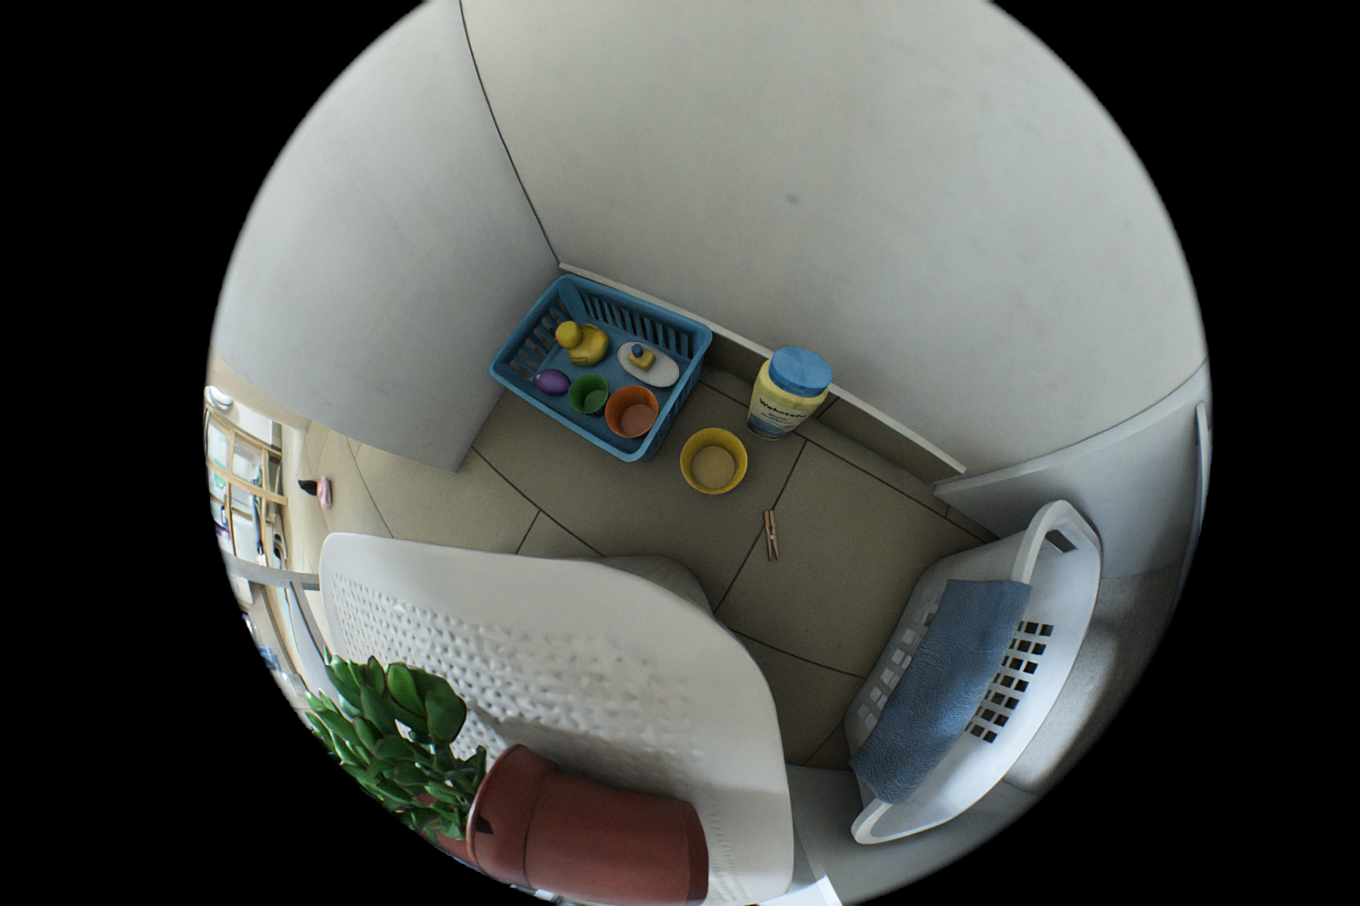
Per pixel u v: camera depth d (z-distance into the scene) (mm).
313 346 116
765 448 453
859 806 147
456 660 100
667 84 129
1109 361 85
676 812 55
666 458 448
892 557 399
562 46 93
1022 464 246
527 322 403
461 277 291
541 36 77
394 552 111
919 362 257
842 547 407
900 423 361
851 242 196
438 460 380
